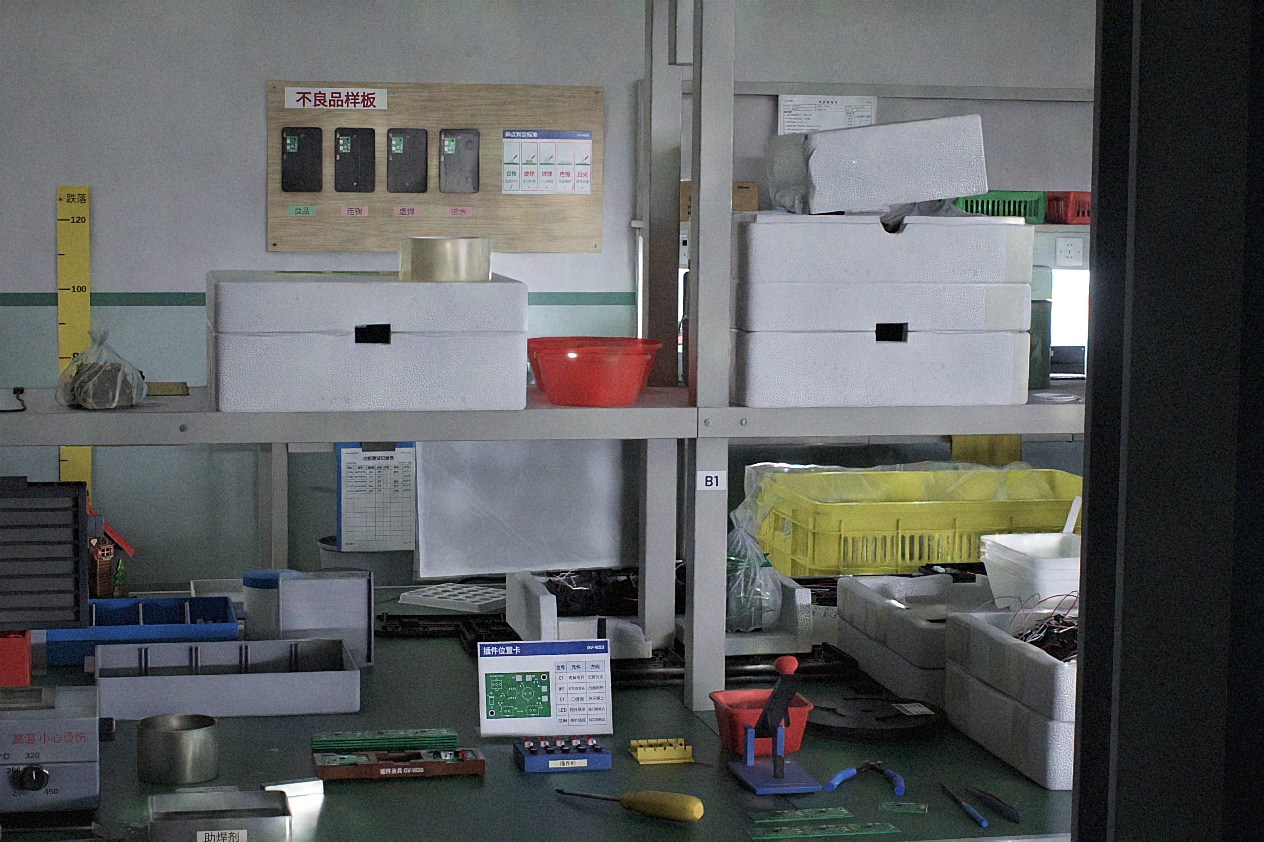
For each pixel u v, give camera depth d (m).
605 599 3.202
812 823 2.391
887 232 2.853
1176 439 0.622
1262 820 0.678
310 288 2.722
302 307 2.722
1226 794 0.675
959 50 7.651
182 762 2.505
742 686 3.019
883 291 2.858
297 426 2.740
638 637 3.038
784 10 7.522
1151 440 0.620
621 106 7.449
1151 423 0.620
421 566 3.124
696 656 2.875
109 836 2.301
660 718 2.839
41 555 2.610
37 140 7.103
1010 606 3.122
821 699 2.874
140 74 7.144
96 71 7.117
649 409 2.822
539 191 7.407
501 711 2.726
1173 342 0.619
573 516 3.158
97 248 7.171
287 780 2.480
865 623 3.078
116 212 7.171
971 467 7.804
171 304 7.232
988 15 7.659
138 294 7.209
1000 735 2.649
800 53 7.547
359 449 6.676
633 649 3.039
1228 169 0.617
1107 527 0.646
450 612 3.496
